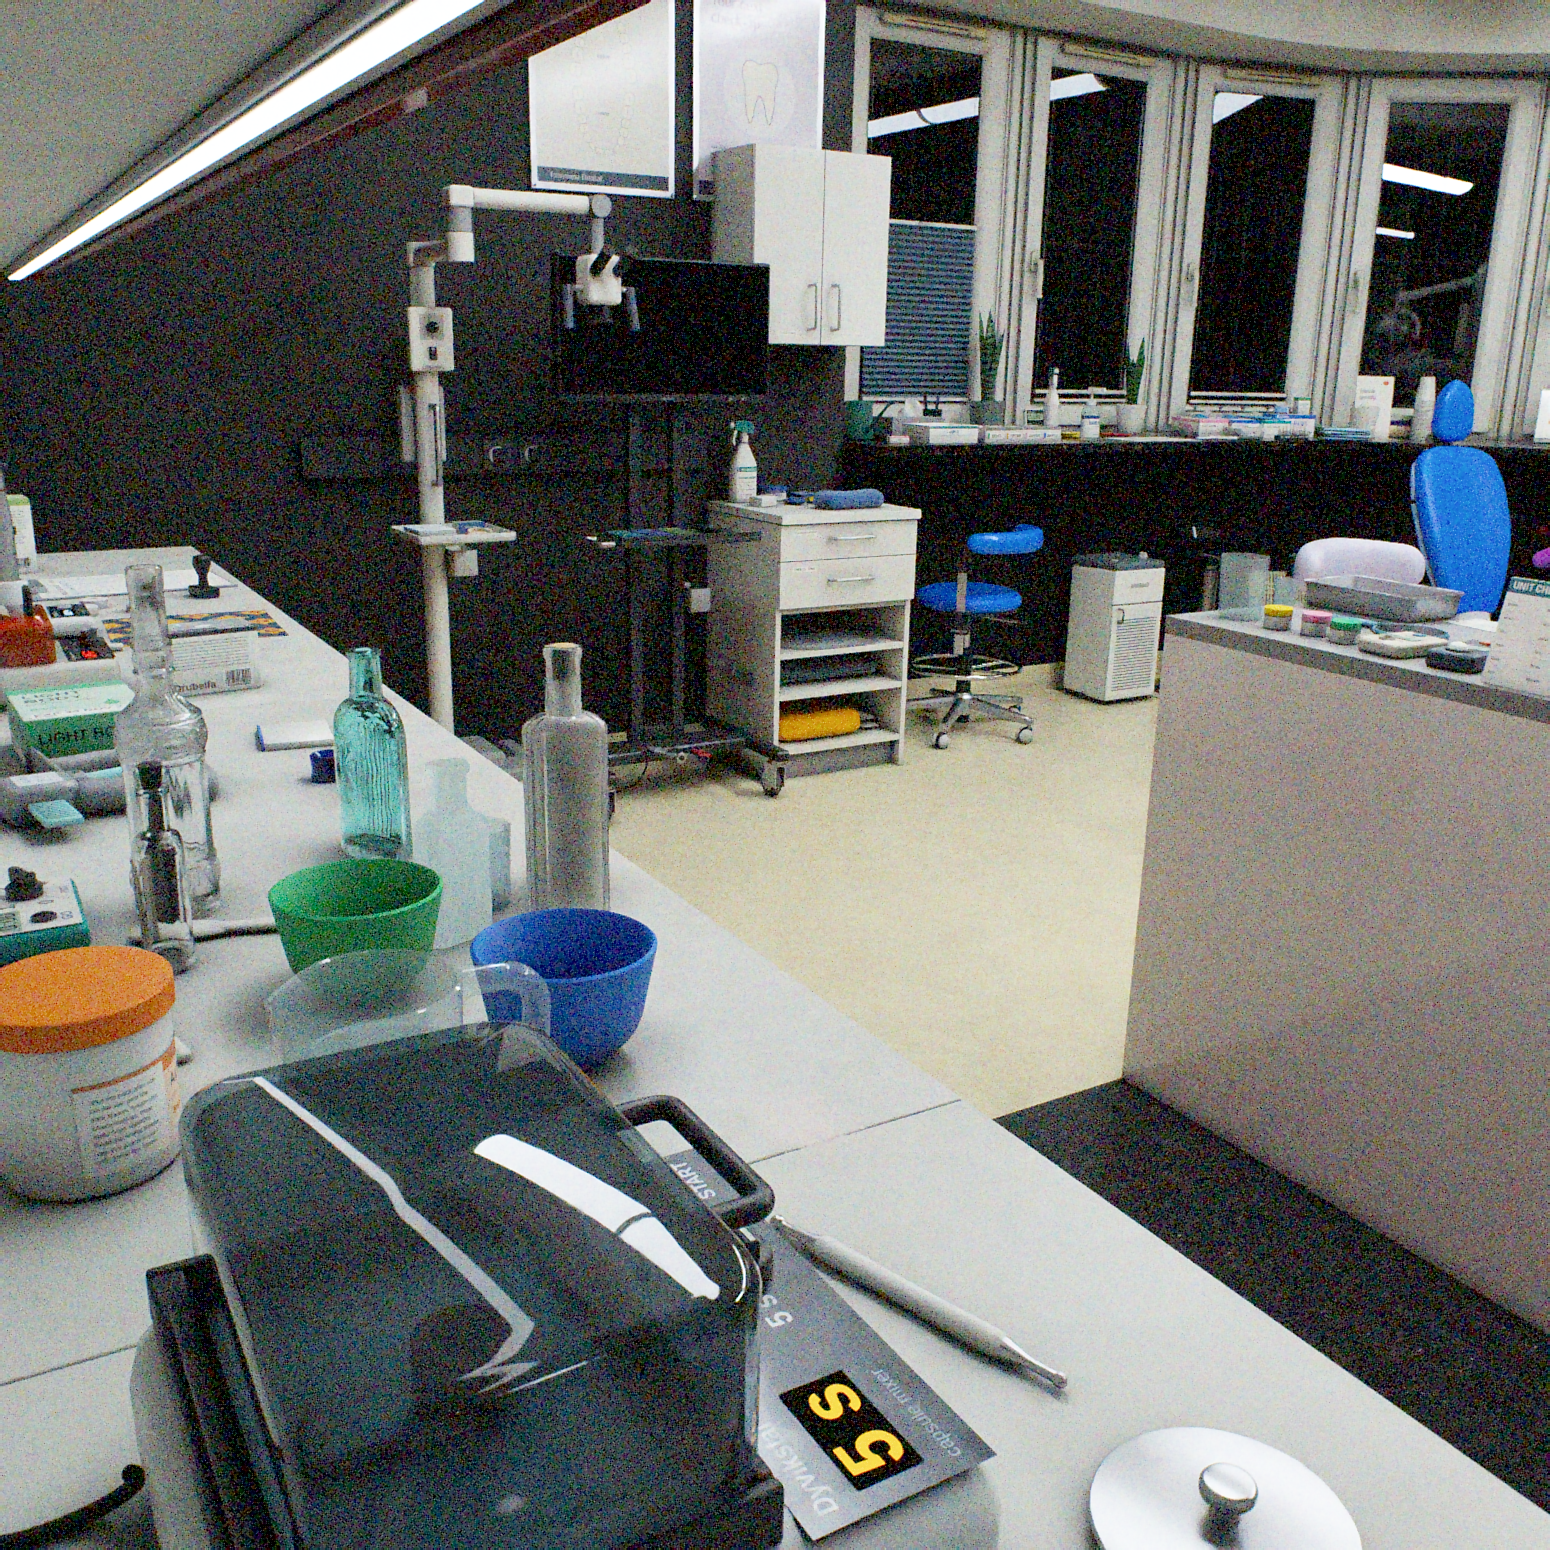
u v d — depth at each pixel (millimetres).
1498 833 1938
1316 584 2522
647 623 4594
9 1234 641
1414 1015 2092
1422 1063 2091
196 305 3685
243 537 3892
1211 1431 526
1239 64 5711
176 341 3682
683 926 1008
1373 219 5975
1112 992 3032
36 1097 647
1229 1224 2216
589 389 3866
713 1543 382
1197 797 2411
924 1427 438
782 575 4255
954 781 4530
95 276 3549
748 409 4585
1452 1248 2084
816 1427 436
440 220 3945
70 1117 652
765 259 4186
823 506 4361
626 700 4284
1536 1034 1926
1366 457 6109
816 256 4269
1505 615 1933
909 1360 574
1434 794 2017
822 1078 799
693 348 3992
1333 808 2172
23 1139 655
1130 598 5481
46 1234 642
